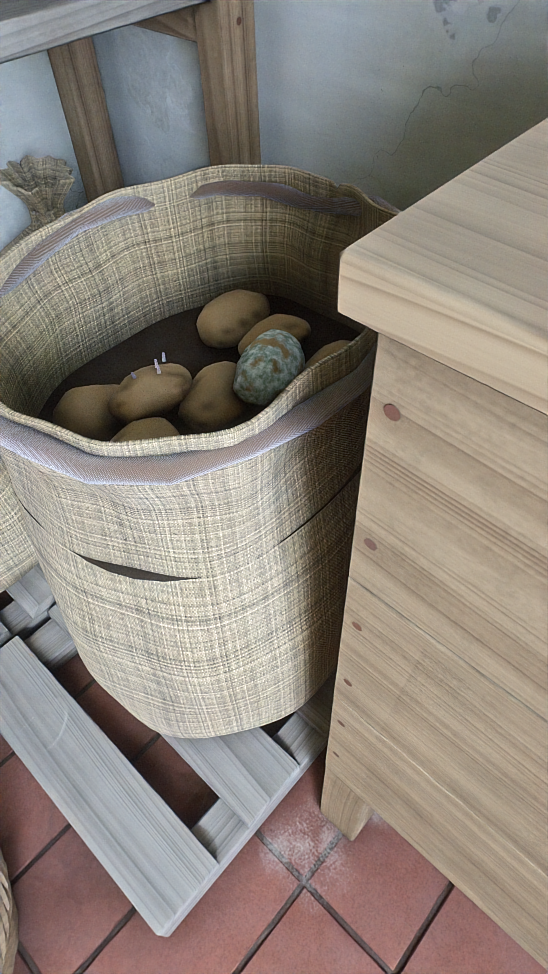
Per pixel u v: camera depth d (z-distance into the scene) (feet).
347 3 1.876
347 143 2.170
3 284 1.566
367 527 0.857
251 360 1.653
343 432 1.497
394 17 1.805
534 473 0.585
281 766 2.291
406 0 1.755
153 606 1.558
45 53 2.723
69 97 2.699
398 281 0.489
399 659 1.043
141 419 1.626
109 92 2.899
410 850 2.278
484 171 0.593
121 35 2.616
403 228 0.528
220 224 1.958
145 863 2.103
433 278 0.478
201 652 1.672
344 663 1.234
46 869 2.270
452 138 1.900
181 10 2.026
